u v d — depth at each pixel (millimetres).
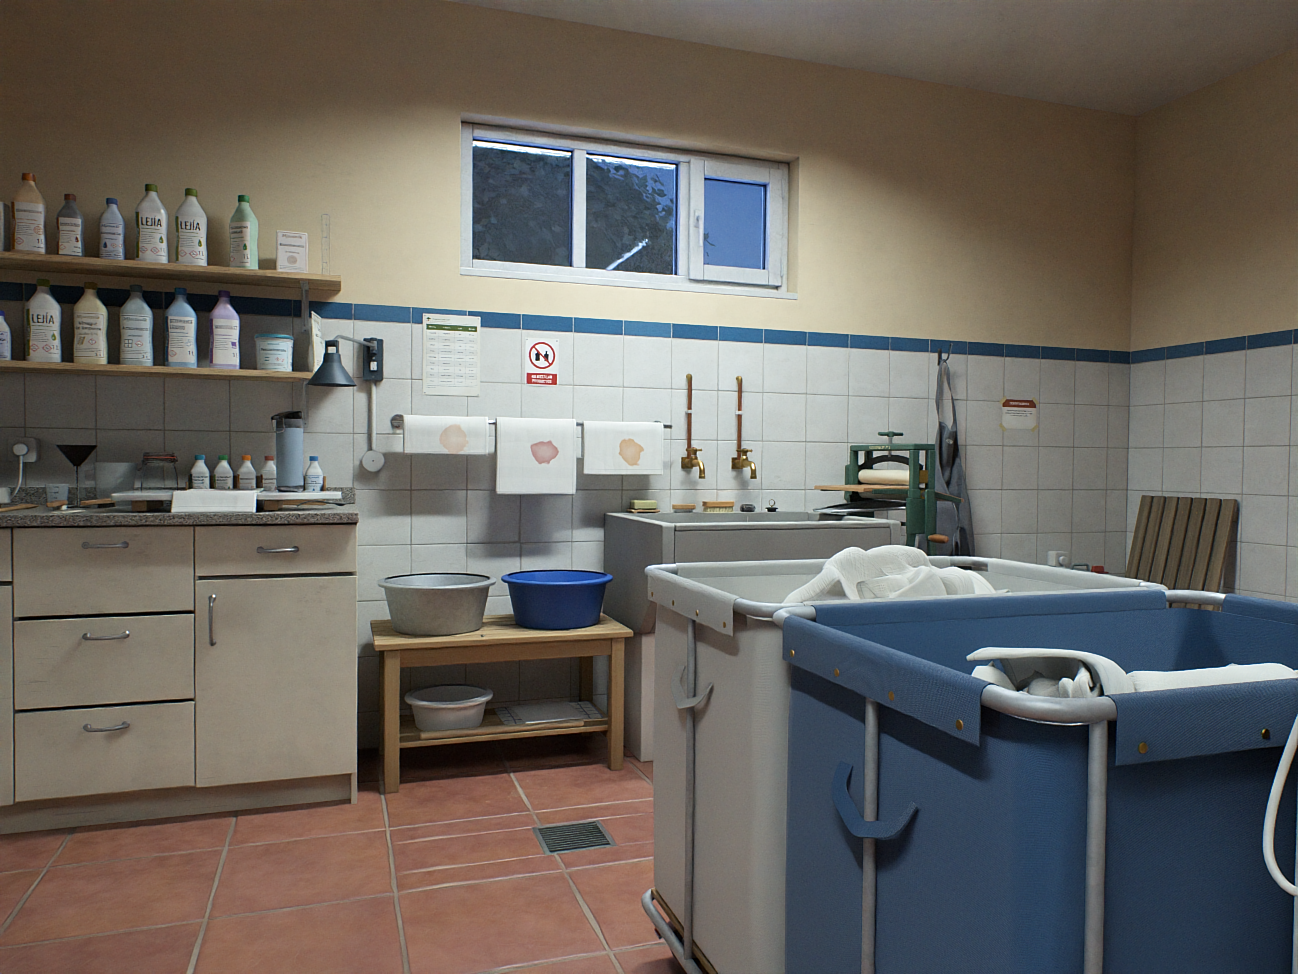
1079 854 889
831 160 3955
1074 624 1565
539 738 3560
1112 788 901
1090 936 875
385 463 3399
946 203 4148
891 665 1065
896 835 1100
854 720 1194
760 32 3653
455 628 3088
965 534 4182
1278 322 3801
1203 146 4131
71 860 2442
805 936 1310
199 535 2683
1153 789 918
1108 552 4504
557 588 3168
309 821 2721
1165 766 922
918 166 4095
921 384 4133
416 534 3442
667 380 3744
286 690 2772
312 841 2578
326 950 2006
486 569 3530
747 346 3854
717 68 3775
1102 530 4488
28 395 3030
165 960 1960
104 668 2614
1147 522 4352
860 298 4020
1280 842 975
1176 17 3499
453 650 3016
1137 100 4292
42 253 2928
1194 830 936
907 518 3493
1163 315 4331
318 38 3284
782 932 1472
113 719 2625
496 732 3118
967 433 4219
